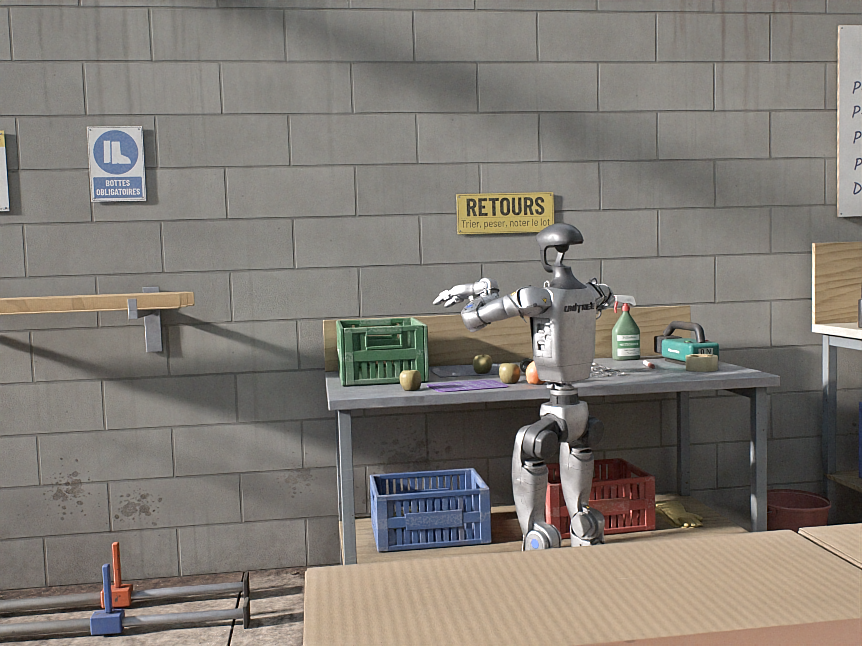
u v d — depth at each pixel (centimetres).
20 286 320.5
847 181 362.4
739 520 368.0
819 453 371.1
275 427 337.4
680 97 351.3
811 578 58.5
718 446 364.3
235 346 333.1
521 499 260.8
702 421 362.5
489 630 51.9
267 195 330.8
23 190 318.3
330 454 341.2
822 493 362.3
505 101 341.3
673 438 361.1
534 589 58.1
